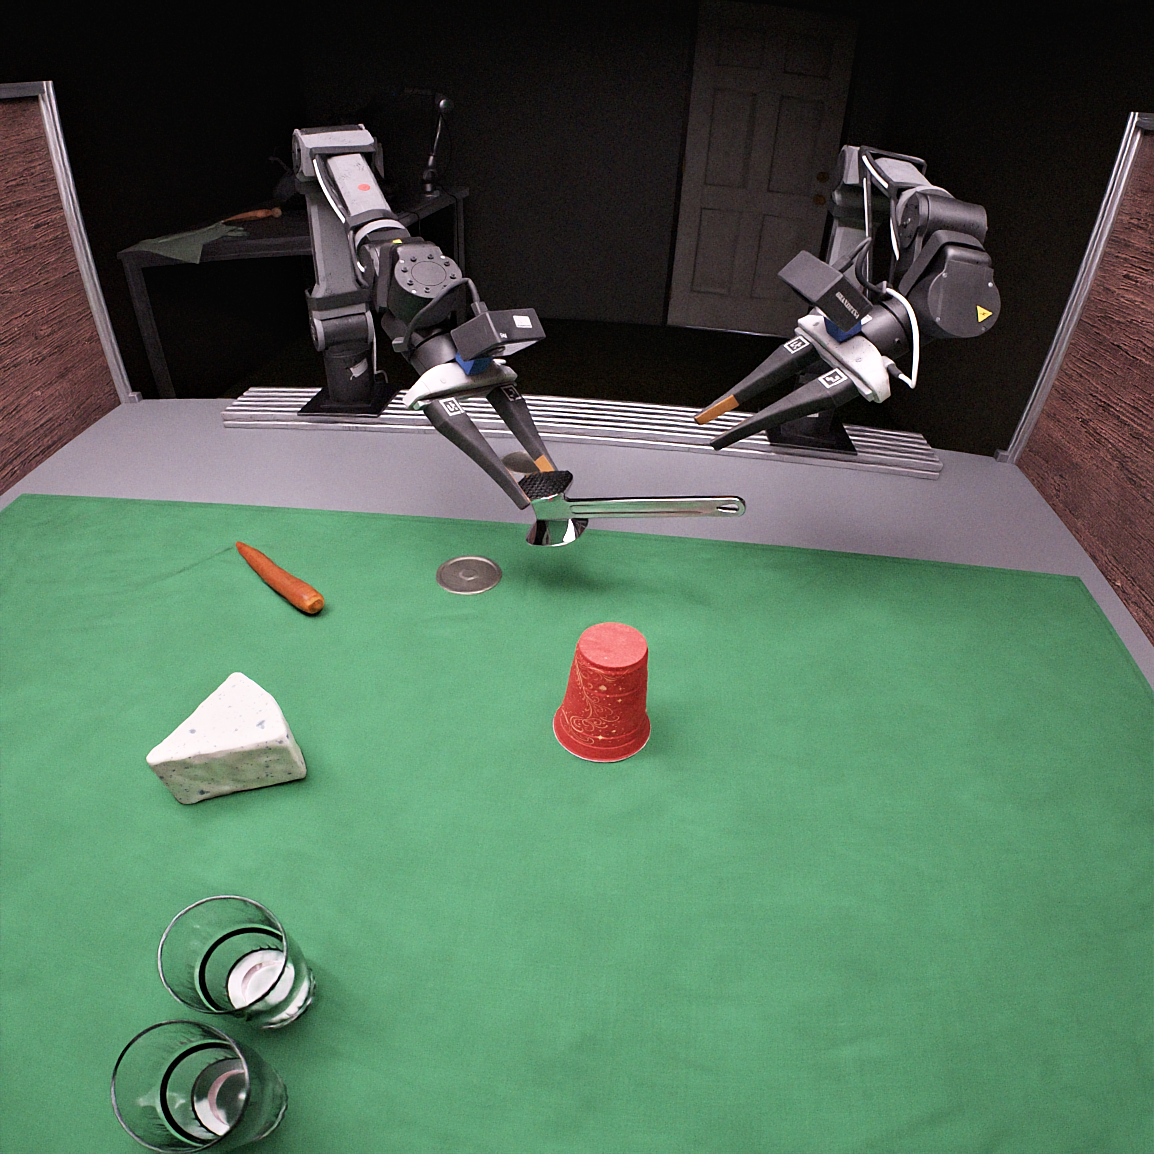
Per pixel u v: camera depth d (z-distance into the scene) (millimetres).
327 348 916
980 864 450
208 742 451
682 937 416
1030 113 1653
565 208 3460
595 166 3274
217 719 468
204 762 452
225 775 471
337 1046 346
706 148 3136
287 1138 296
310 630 642
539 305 3894
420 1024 363
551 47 2828
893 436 970
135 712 547
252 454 924
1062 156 1531
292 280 3480
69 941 376
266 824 472
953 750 541
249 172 2788
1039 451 923
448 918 423
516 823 487
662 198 3363
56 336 893
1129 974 363
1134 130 607
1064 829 469
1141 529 686
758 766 531
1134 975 362
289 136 3044
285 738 467
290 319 3554
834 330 505
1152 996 346
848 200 693
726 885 447
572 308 3888
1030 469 948
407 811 490
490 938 413
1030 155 1697
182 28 1985
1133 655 637
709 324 3864
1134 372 694
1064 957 381
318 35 2814
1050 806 488
